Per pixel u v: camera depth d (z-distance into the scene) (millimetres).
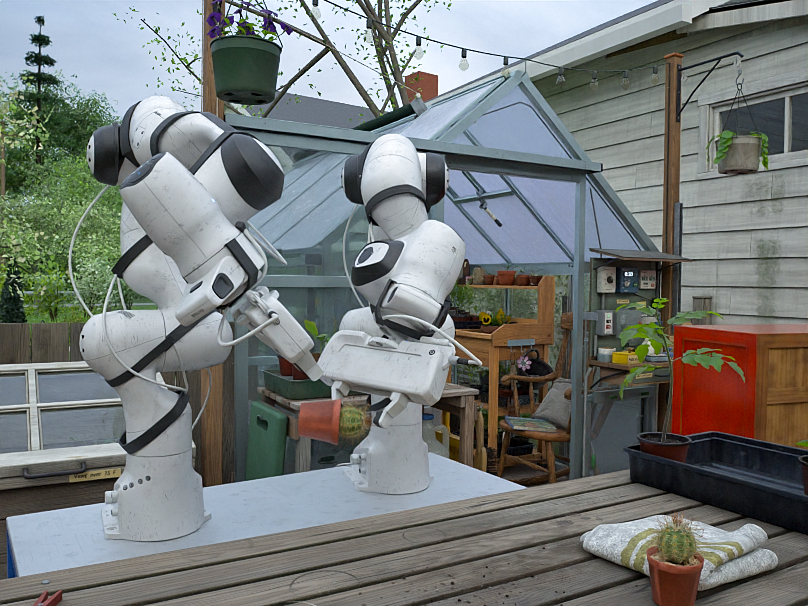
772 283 4381
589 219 3635
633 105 5372
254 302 774
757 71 4461
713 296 4766
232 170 848
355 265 1045
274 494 1408
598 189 3324
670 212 3449
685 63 4949
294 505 1341
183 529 1171
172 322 1170
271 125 2368
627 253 3216
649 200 5244
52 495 1832
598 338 3279
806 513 939
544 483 3900
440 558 857
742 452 1288
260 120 2348
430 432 2609
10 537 1150
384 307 937
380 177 1186
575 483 1185
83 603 721
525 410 4089
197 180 805
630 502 1084
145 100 1106
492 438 3961
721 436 1329
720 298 4717
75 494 1860
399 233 1208
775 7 4216
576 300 3240
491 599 747
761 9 4297
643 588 776
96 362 1117
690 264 4932
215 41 1910
